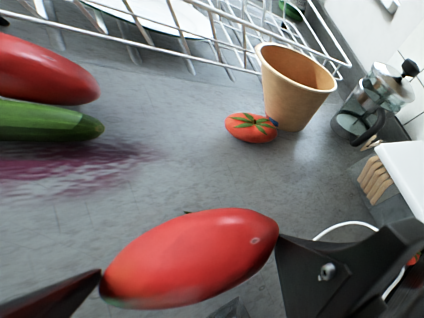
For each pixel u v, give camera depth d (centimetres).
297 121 23.2
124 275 5.6
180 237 6.5
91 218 11.8
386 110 24.7
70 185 11.9
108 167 13.3
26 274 9.6
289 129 25.3
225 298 13.9
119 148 14.2
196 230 6.9
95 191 12.4
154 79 18.2
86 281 5.5
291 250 8.2
